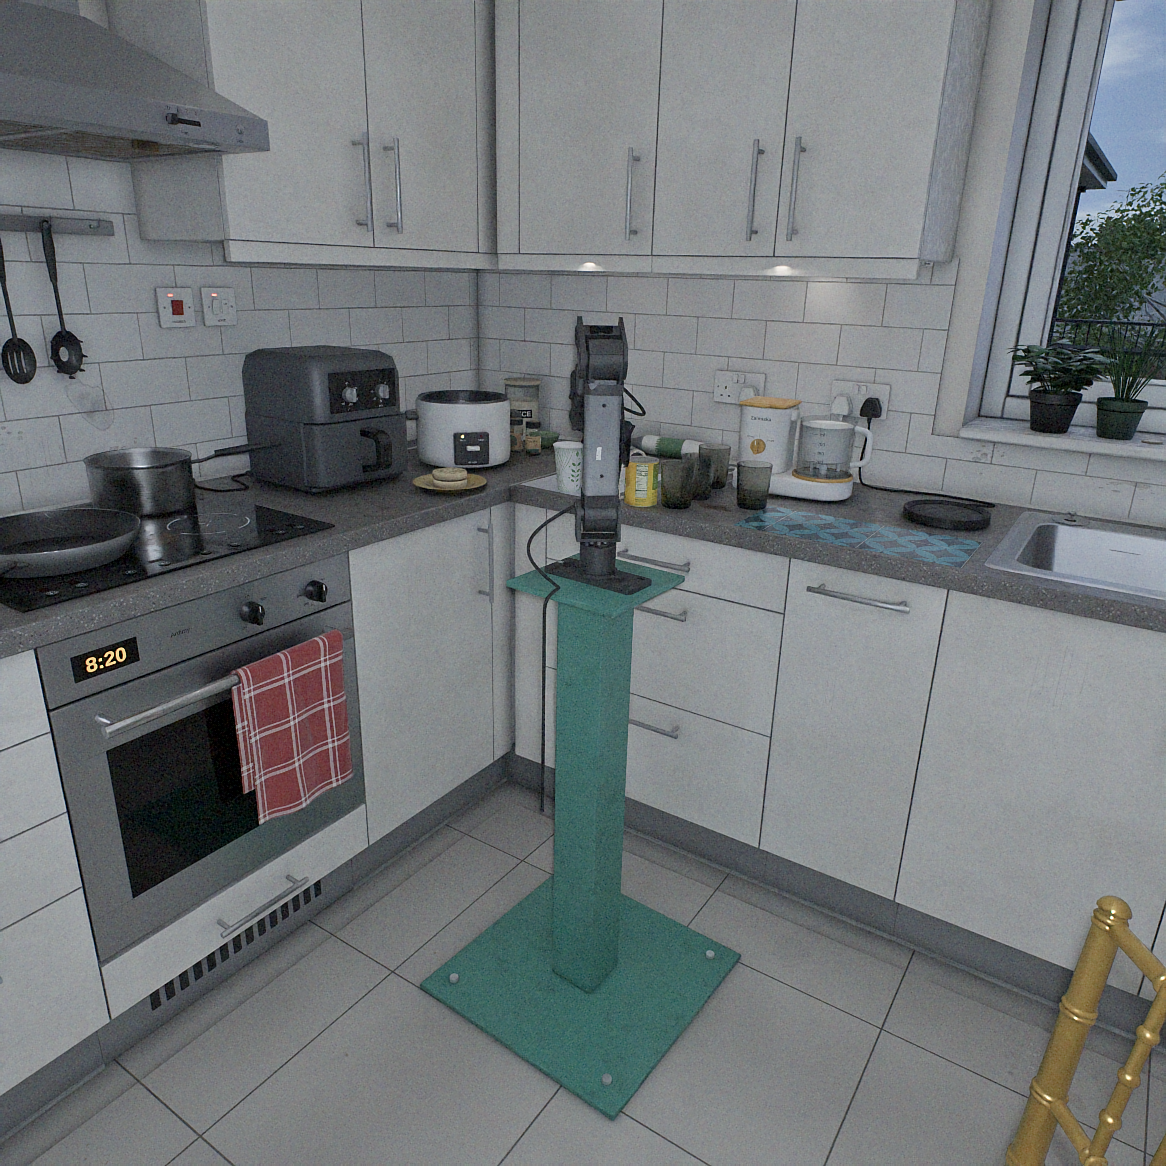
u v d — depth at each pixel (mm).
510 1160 1446
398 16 1919
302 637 1692
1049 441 1958
